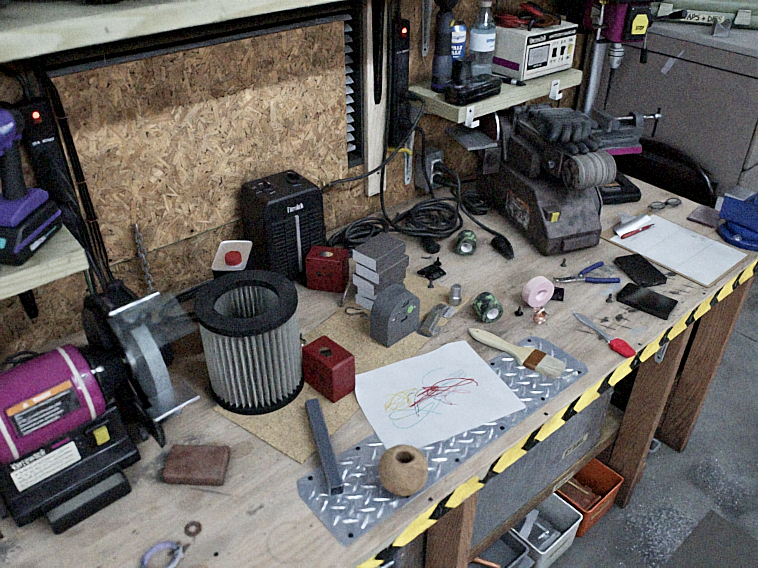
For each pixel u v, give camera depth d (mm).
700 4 1869
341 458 1108
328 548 967
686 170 1975
